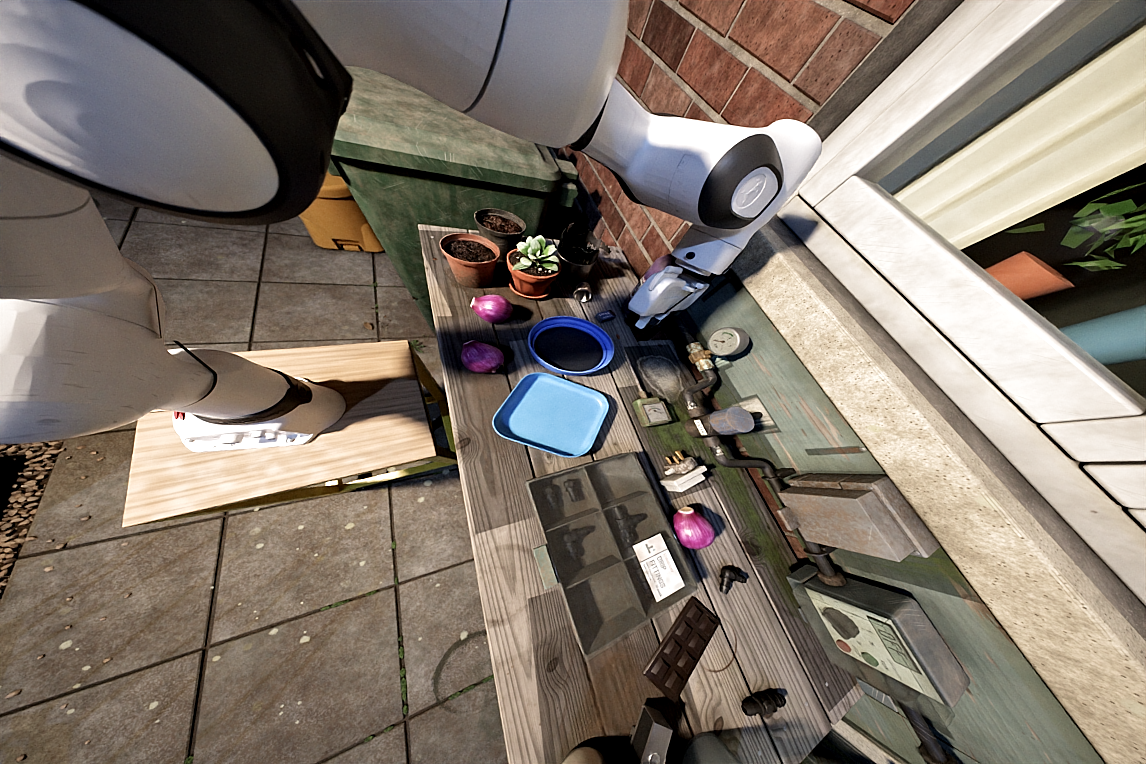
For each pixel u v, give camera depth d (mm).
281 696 727
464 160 580
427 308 1085
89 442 839
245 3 83
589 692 322
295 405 426
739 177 247
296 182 116
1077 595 240
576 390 510
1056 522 283
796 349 404
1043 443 290
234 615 768
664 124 273
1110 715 236
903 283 350
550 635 336
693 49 495
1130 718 228
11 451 782
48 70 71
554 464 437
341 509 945
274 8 87
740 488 524
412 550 950
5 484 743
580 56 131
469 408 438
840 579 383
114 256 180
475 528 364
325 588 845
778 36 380
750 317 478
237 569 809
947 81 292
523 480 411
